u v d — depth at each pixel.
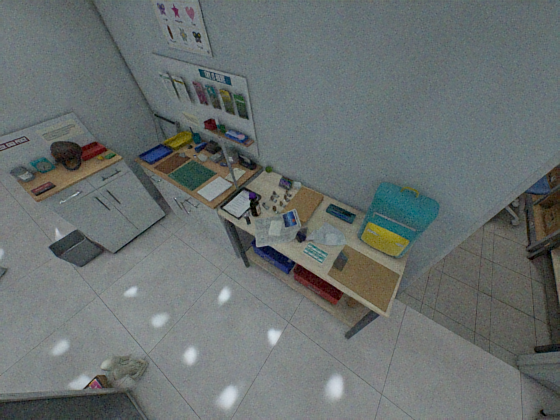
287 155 1.465
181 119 1.956
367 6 0.735
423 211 0.912
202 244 2.267
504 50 0.629
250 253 1.971
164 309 1.845
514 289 1.926
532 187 2.071
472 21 0.627
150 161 1.777
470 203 0.969
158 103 2.037
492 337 1.686
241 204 1.441
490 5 0.592
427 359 1.596
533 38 0.588
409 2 0.673
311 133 1.224
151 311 1.836
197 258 2.160
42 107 1.607
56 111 1.673
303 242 1.248
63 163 1.694
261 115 1.359
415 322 1.757
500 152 0.788
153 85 1.875
